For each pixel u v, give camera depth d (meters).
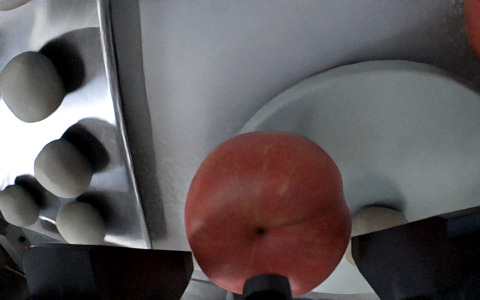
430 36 0.166
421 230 0.081
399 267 0.093
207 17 0.188
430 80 0.149
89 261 0.077
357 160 0.190
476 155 0.170
